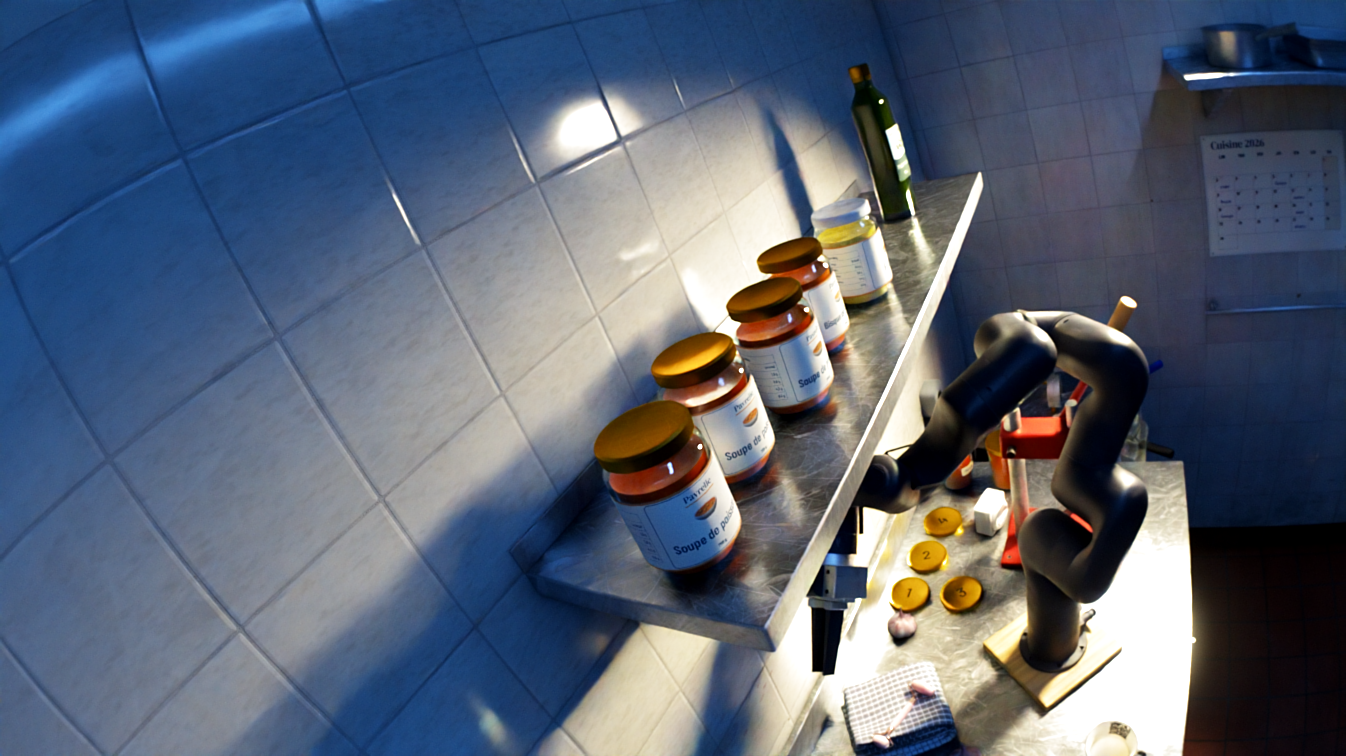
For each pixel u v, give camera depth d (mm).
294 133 420
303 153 427
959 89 1534
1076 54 1312
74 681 270
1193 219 1353
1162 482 1169
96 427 308
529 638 584
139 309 334
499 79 576
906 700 971
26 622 249
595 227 678
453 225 538
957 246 908
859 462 558
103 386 313
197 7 344
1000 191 1631
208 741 341
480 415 556
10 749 206
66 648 271
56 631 267
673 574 509
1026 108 1465
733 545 512
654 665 725
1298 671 1213
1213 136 1207
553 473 620
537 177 615
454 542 527
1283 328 1319
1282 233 1202
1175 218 1383
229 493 381
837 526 518
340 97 448
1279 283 1272
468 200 550
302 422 428
